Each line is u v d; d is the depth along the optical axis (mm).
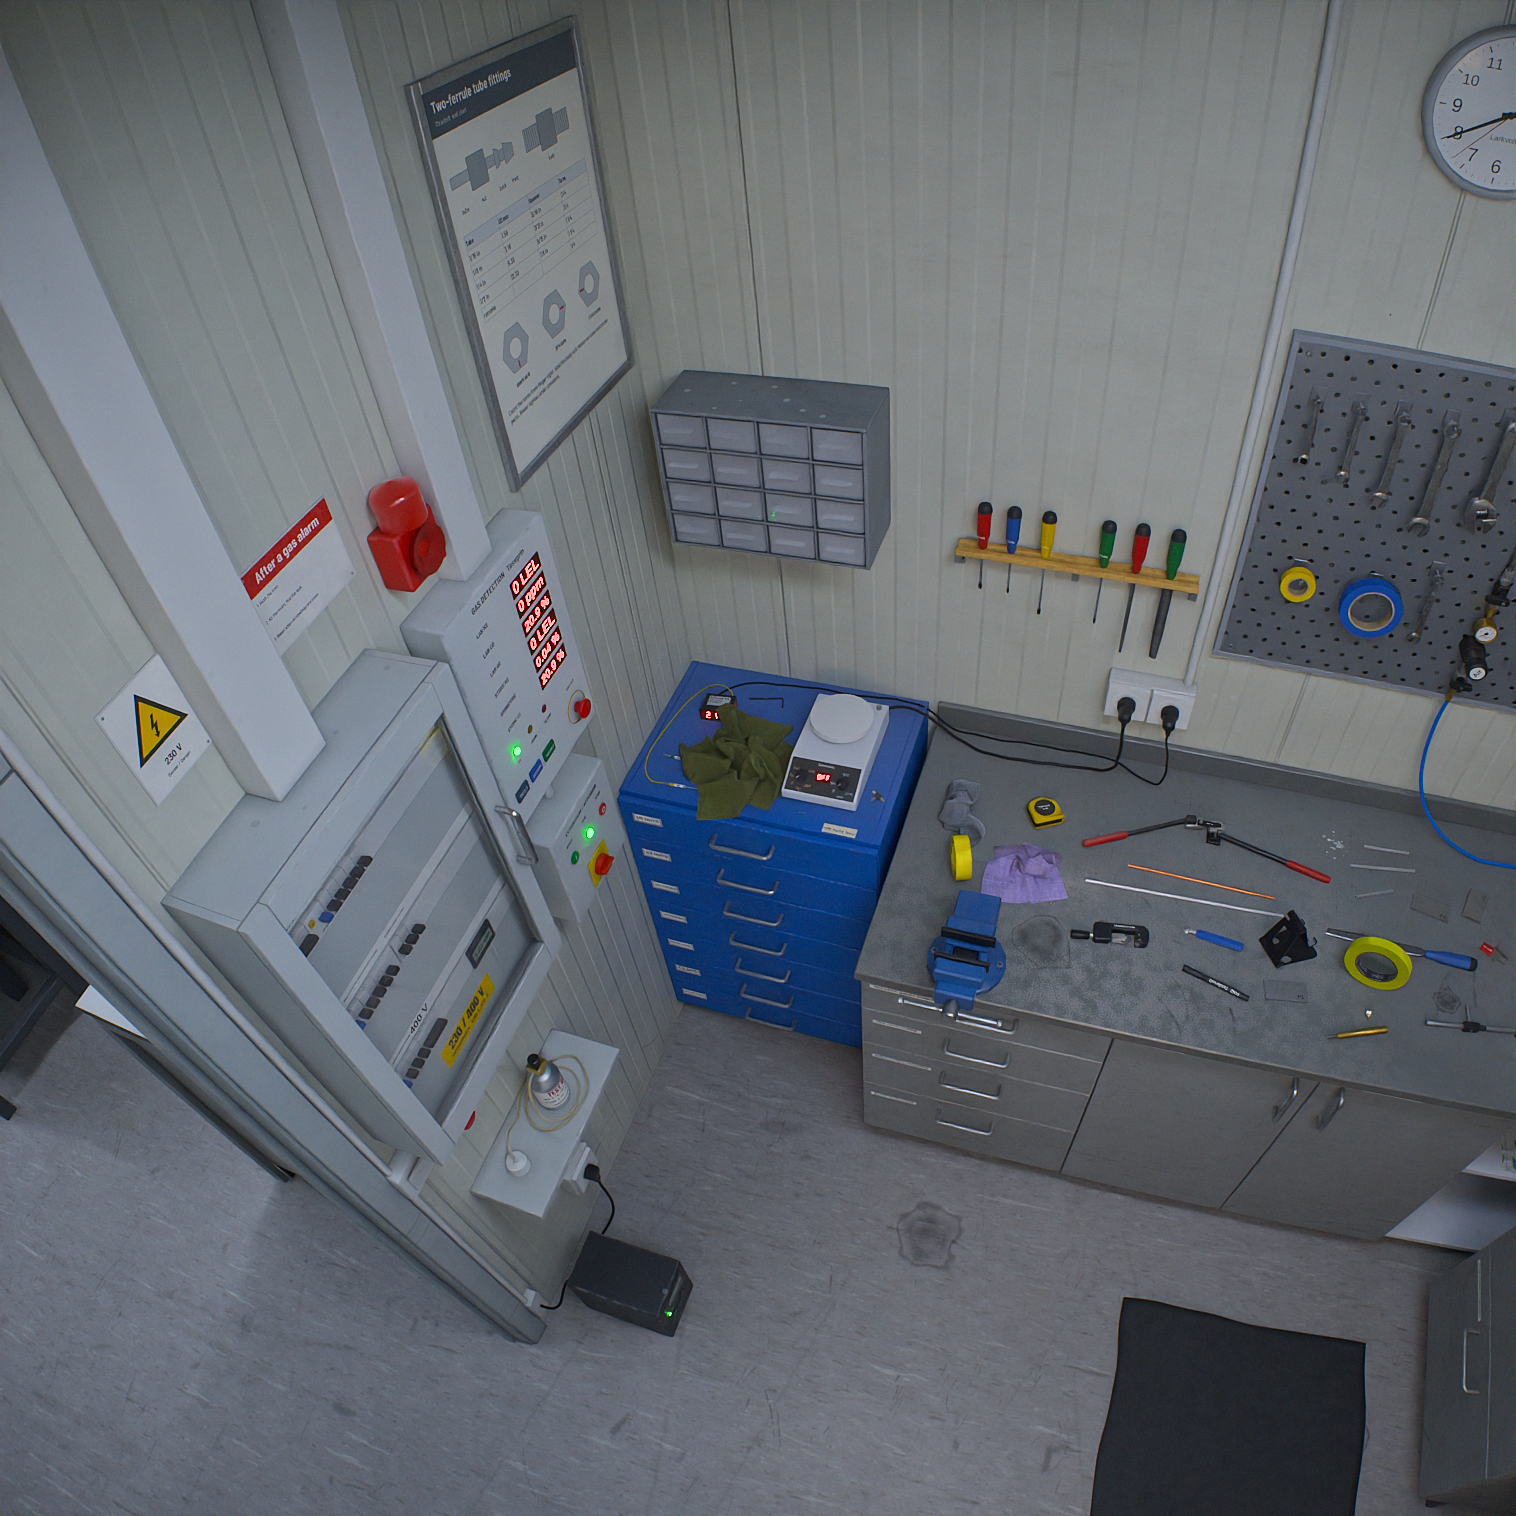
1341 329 1466
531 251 1501
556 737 1775
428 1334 2349
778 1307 2363
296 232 1062
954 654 2234
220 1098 1280
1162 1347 2209
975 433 1829
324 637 1274
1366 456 1581
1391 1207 2080
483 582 1469
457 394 1426
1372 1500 1919
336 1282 2442
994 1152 2454
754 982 2654
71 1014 3029
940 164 1493
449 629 1411
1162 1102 2028
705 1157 2638
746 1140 2663
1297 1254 2325
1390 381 1477
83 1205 2587
